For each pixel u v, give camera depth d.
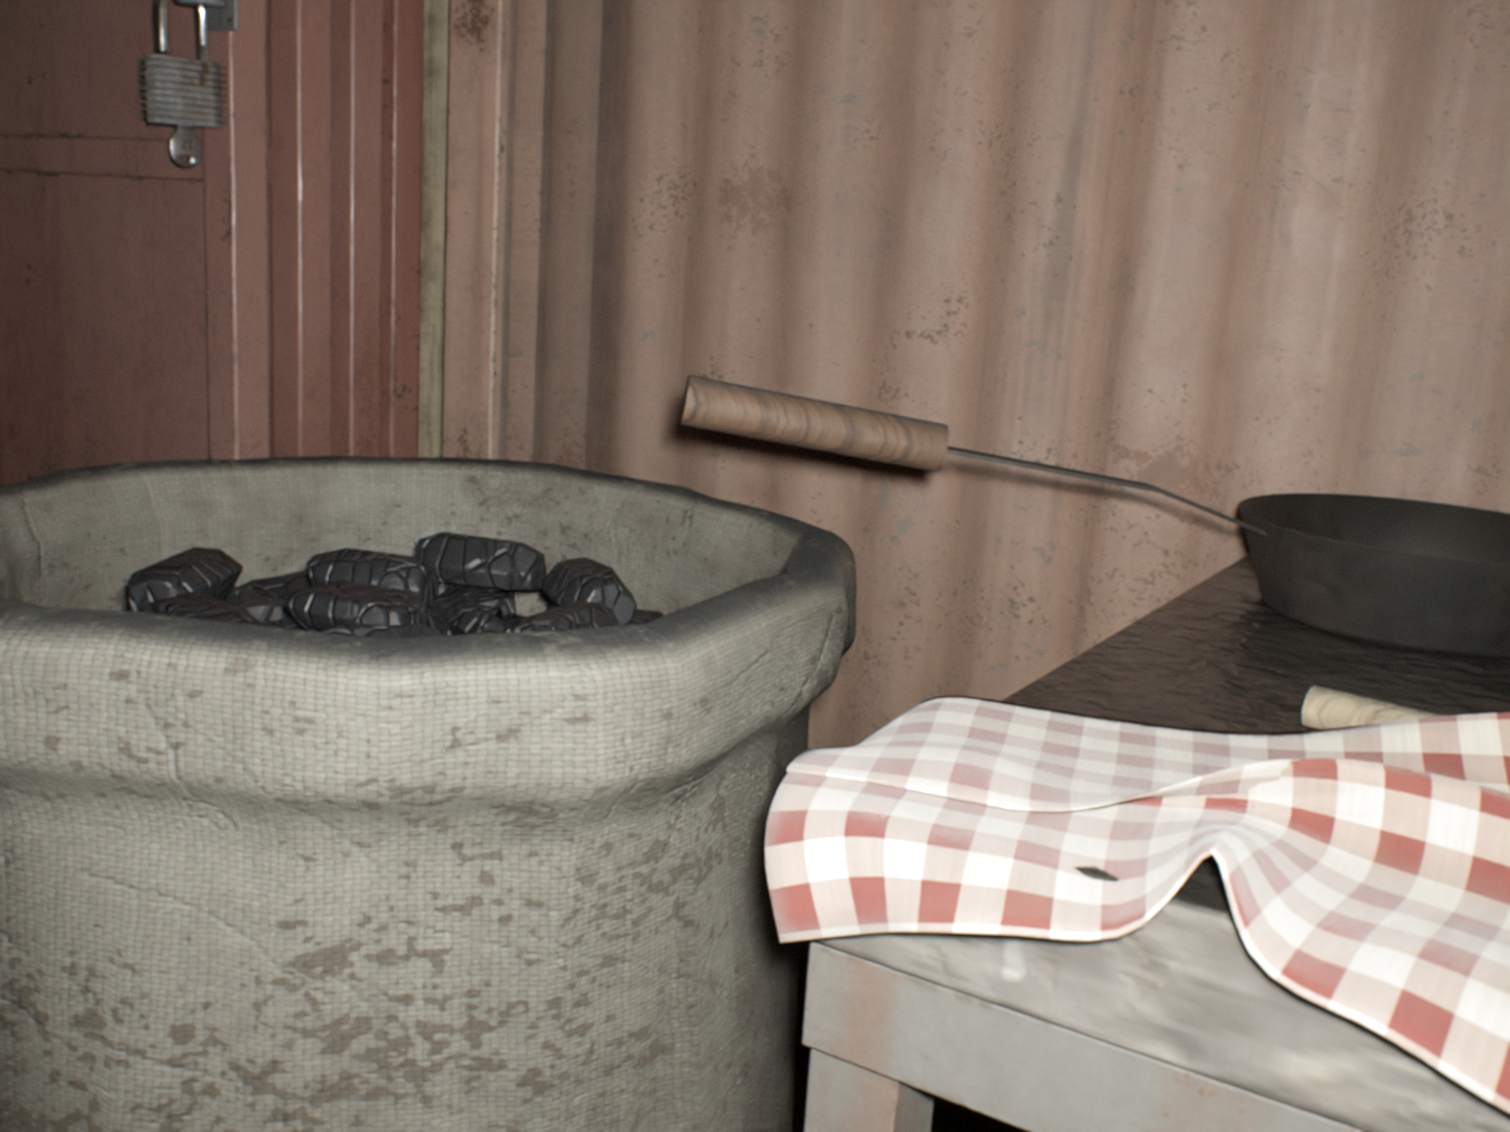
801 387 1.007
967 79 0.918
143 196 1.020
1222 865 0.340
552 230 1.050
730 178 1.013
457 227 1.082
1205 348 0.868
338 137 1.018
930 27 0.918
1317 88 0.806
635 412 1.088
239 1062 0.483
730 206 1.017
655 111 1.040
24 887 0.488
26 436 1.137
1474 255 0.783
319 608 0.597
